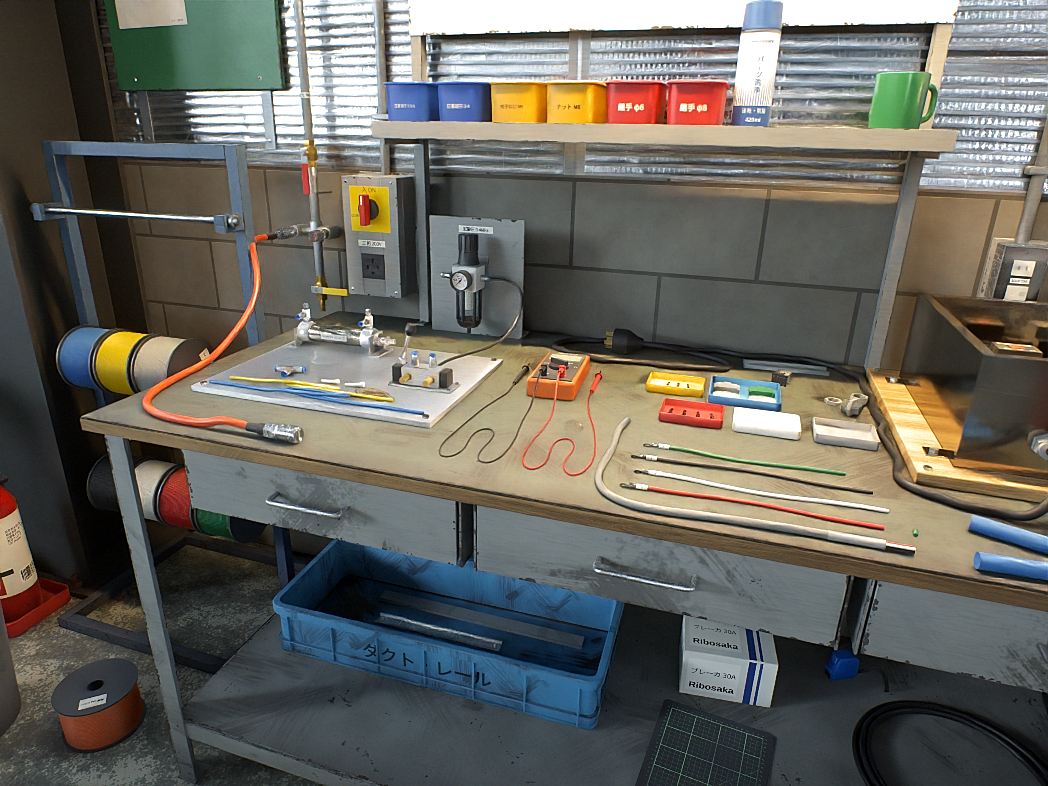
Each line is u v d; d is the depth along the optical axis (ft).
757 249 4.742
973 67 4.019
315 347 4.766
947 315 3.589
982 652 2.569
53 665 5.593
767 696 4.597
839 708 4.630
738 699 4.656
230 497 3.574
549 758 4.222
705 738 4.371
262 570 6.871
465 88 4.254
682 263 4.936
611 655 4.892
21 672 5.511
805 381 4.381
